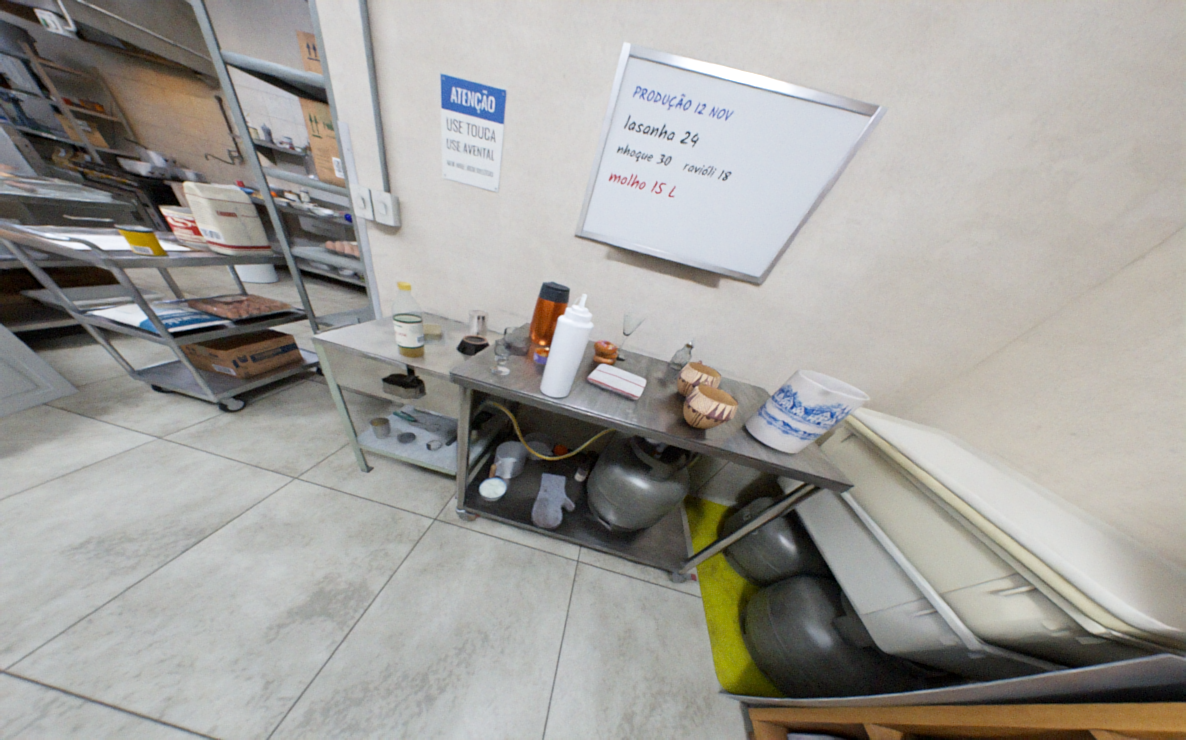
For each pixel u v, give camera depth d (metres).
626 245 0.917
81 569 0.809
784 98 0.696
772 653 0.908
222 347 1.347
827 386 0.688
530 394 0.656
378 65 0.807
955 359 0.990
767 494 1.587
